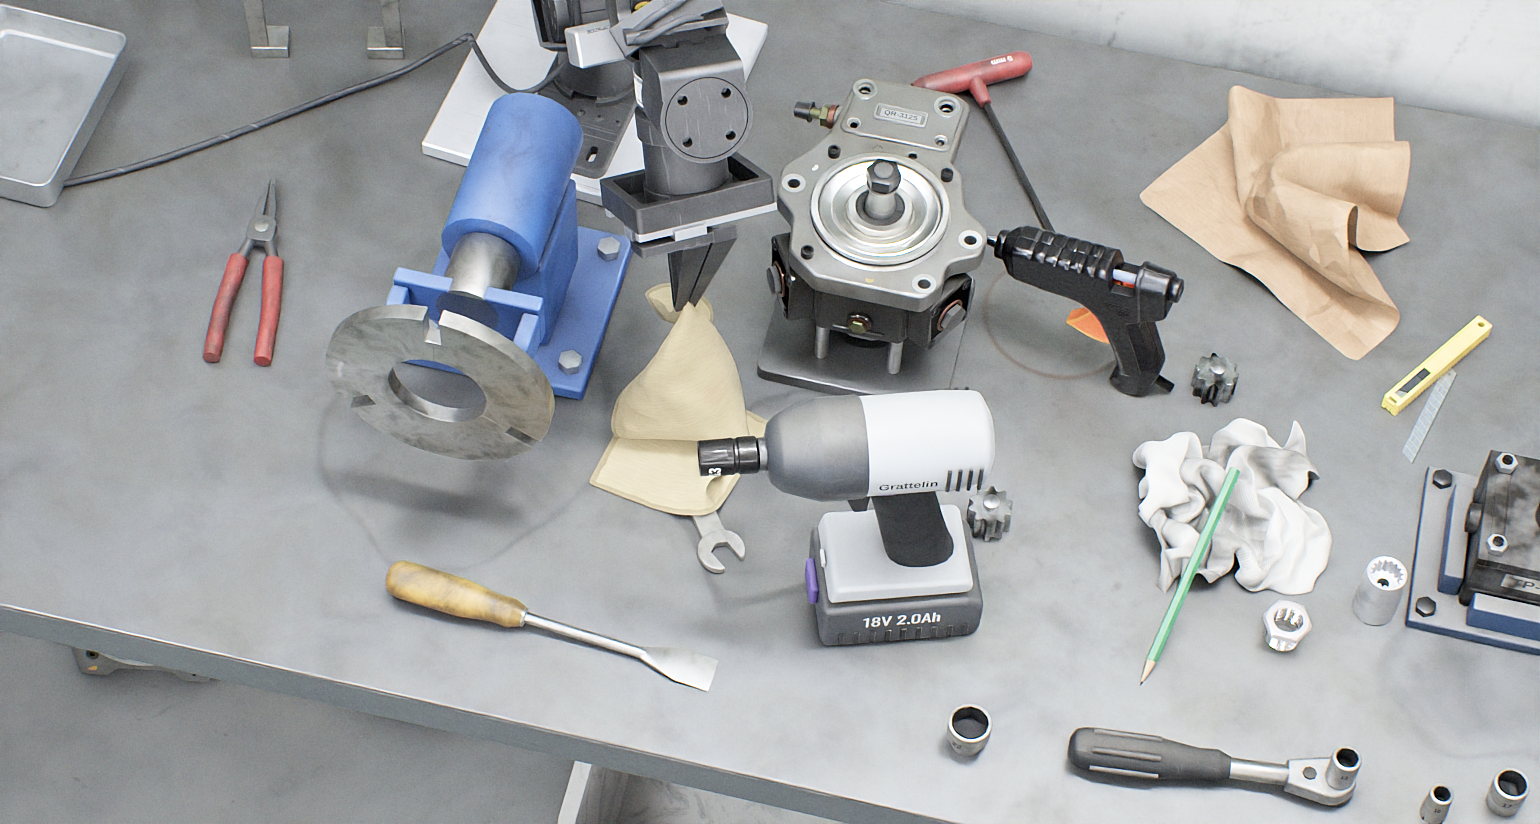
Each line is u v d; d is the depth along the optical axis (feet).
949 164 7.120
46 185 7.461
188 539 6.987
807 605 6.940
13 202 7.536
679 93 6.170
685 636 6.882
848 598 6.727
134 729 9.079
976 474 6.372
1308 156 7.505
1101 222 7.620
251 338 7.322
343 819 8.929
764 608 6.932
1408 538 7.103
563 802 8.511
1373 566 6.874
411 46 7.879
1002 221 7.611
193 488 7.068
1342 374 7.371
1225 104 7.859
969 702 6.808
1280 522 7.018
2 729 9.065
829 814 6.748
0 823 8.887
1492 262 7.587
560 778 9.029
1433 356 7.357
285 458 7.125
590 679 6.809
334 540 6.999
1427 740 6.794
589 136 7.623
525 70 7.785
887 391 7.248
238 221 7.527
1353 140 7.755
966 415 6.347
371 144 7.685
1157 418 7.277
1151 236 7.599
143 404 7.200
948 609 6.792
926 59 7.915
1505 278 7.559
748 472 6.379
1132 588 6.997
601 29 6.613
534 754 9.073
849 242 6.952
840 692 6.811
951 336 7.349
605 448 7.172
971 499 7.027
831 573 6.734
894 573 6.731
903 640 6.895
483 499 7.078
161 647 6.858
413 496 7.076
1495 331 7.462
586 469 7.136
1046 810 6.658
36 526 6.994
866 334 7.141
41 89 7.746
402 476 7.107
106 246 7.468
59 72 7.781
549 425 7.205
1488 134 7.829
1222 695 6.841
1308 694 6.851
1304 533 7.041
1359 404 7.321
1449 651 6.929
